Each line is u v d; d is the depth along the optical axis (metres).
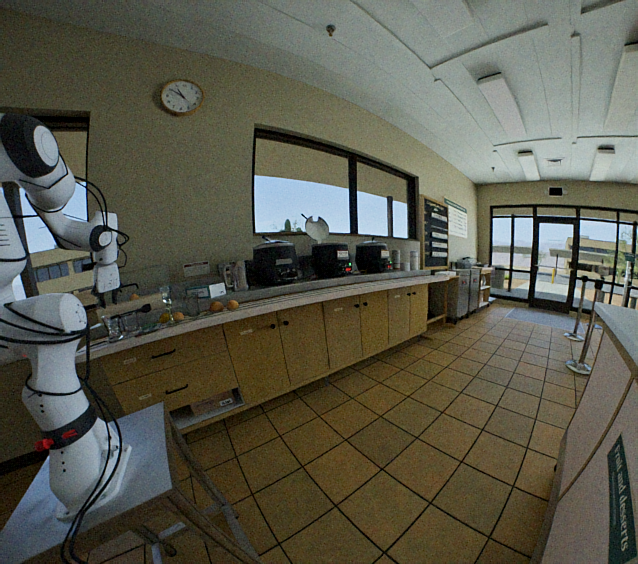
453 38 0.788
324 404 1.534
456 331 3.035
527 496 0.719
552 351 2.202
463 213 4.028
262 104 1.145
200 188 1.089
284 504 0.757
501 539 0.559
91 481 0.138
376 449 1.126
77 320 0.173
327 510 0.755
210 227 1.235
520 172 3.256
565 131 1.607
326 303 1.531
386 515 0.740
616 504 0.189
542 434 1.074
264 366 1.265
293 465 0.988
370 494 0.846
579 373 1.653
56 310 0.133
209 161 1.062
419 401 1.556
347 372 2.004
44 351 0.117
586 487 0.343
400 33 0.790
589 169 2.283
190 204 1.075
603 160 1.760
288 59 0.949
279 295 1.260
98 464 0.165
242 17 0.464
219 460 0.930
